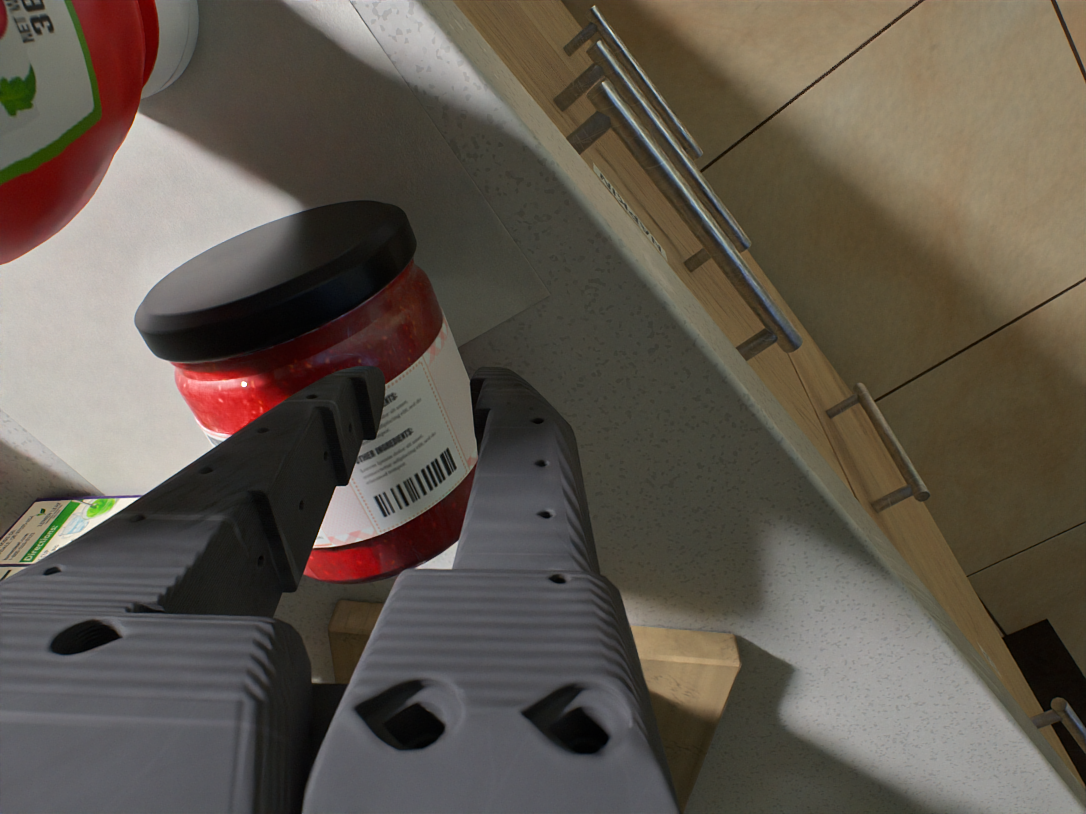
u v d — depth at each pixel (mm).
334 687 52
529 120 186
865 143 1026
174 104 178
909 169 1044
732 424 226
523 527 76
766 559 259
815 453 265
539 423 96
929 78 974
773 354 573
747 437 229
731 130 1025
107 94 130
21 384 228
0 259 121
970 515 1414
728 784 346
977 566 1493
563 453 89
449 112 177
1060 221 1077
